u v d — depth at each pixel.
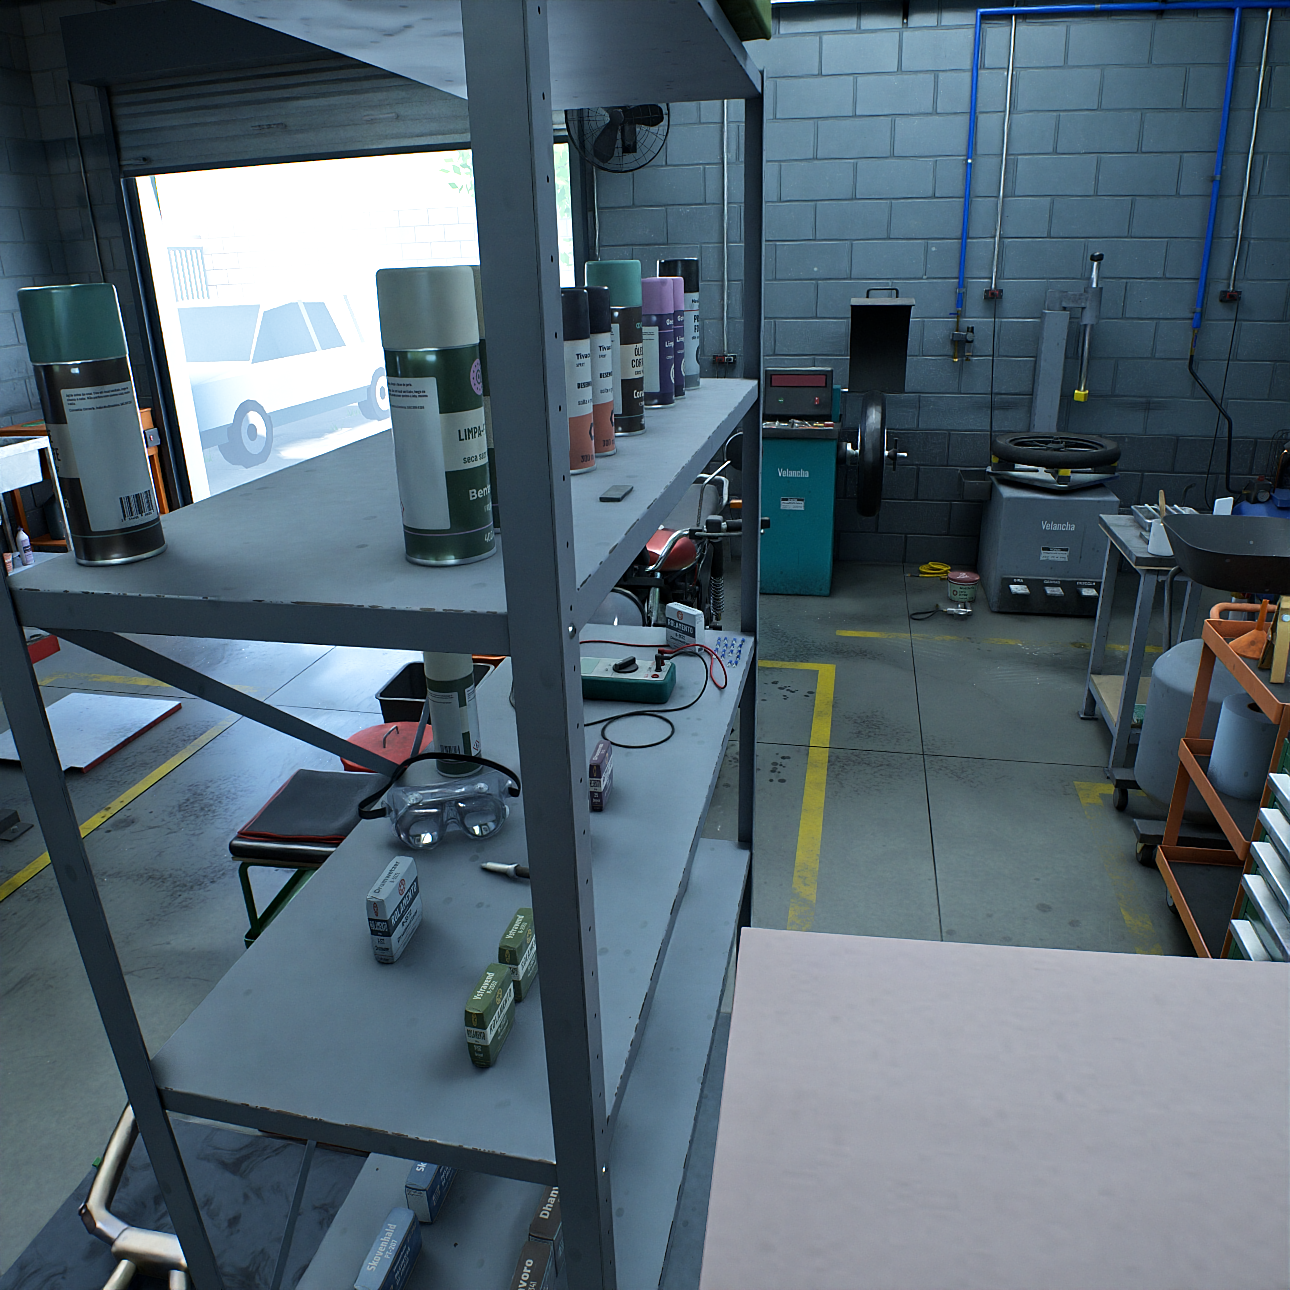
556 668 0.586
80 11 5.450
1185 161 4.602
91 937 0.771
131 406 0.690
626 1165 1.284
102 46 5.168
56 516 5.797
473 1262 1.156
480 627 0.591
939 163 4.846
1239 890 2.079
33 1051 2.229
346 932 1.033
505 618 0.586
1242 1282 0.543
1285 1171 0.611
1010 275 4.968
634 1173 1.272
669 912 1.053
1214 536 2.758
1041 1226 0.587
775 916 2.664
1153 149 4.613
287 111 5.348
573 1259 0.792
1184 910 2.372
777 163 5.011
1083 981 0.791
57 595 0.653
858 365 5.144
